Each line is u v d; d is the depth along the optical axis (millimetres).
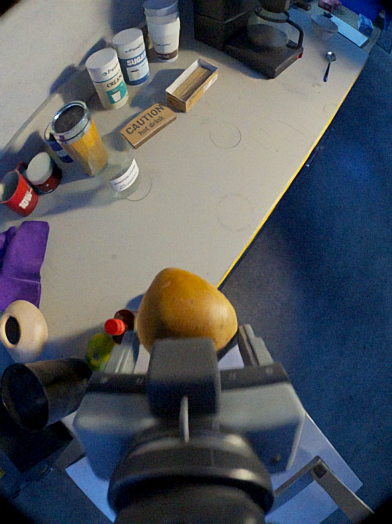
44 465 970
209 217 563
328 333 1353
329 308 1384
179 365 114
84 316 524
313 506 448
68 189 591
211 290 217
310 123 616
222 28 592
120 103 630
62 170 605
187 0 642
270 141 603
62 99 576
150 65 680
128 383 136
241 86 648
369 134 1650
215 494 68
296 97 638
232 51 650
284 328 1372
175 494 67
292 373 1314
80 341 512
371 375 1275
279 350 1346
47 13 359
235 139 605
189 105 618
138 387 132
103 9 475
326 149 1613
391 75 1862
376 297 1382
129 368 190
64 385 362
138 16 582
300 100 635
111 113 639
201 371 109
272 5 428
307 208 1518
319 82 656
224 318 212
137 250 552
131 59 564
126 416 109
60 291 537
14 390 334
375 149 1618
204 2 535
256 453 102
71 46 495
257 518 57
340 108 1705
